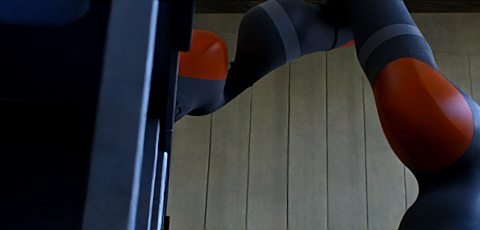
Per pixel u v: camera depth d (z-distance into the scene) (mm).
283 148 3291
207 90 1753
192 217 3119
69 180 1181
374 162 3305
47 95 1165
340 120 3377
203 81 1739
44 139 1279
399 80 1563
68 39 1045
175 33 862
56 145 1204
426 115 1493
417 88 1524
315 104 3399
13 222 1144
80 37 1041
